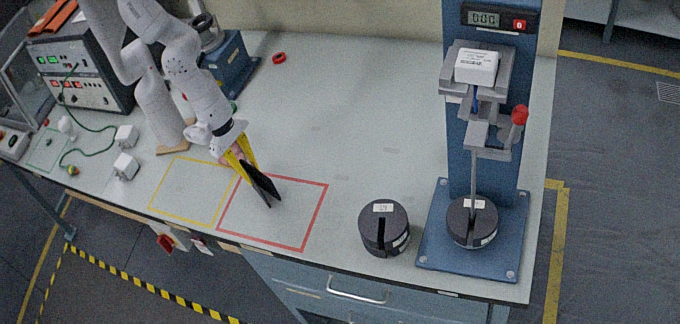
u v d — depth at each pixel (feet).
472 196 2.830
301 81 4.166
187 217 3.297
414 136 3.770
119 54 2.655
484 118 2.199
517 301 2.981
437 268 3.073
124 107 3.894
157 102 3.278
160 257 5.887
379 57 4.340
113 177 3.518
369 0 4.173
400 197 3.436
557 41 4.179
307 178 3.528
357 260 3.137
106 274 5.615
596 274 5.900
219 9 4.476
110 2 2.191
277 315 5.510
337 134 3.784
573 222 6.354
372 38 4.515
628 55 8.448
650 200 6.558
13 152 3.532
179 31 2.418
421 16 4.238
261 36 4.614
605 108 7.607
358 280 3.424
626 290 5.757
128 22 2.101
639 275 5.875
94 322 5.120
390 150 3.687
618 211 6.453
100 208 6.340
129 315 5.276
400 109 3.942
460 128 2.764
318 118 3.890
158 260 5.855
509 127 2.532
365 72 4.218
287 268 3.589
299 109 3.956
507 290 3.023
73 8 3.312
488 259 3.111
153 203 3.364
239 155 3.536
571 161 6.958
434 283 3.050
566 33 8.772
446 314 3.636
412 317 3.870
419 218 3.335
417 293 3.383
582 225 6.326
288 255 3.153
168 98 3.404
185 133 2.724
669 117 7.530
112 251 5.878
